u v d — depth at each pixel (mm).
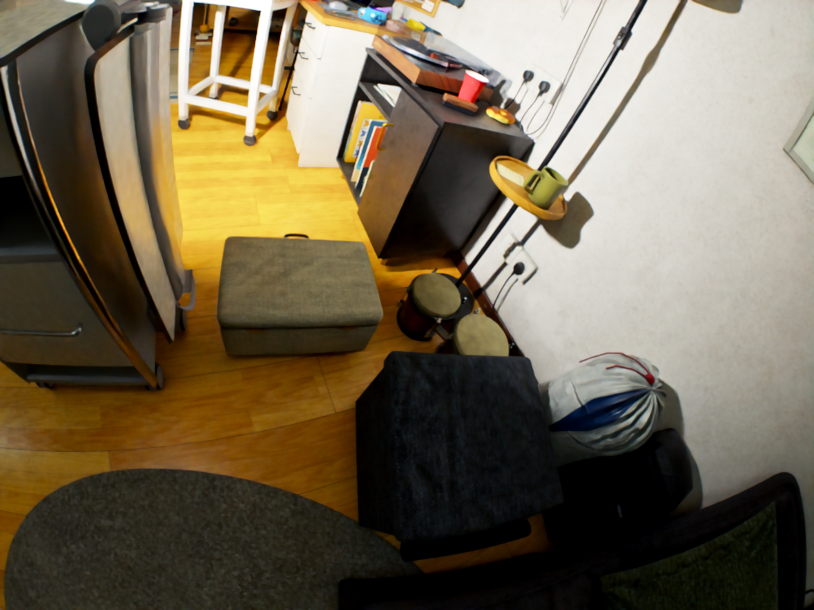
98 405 578
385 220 1124
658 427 654
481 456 537
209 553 459
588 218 884
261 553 510
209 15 2654
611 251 822
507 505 474
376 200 1172
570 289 957
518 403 644
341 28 1112
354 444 802
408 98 935
